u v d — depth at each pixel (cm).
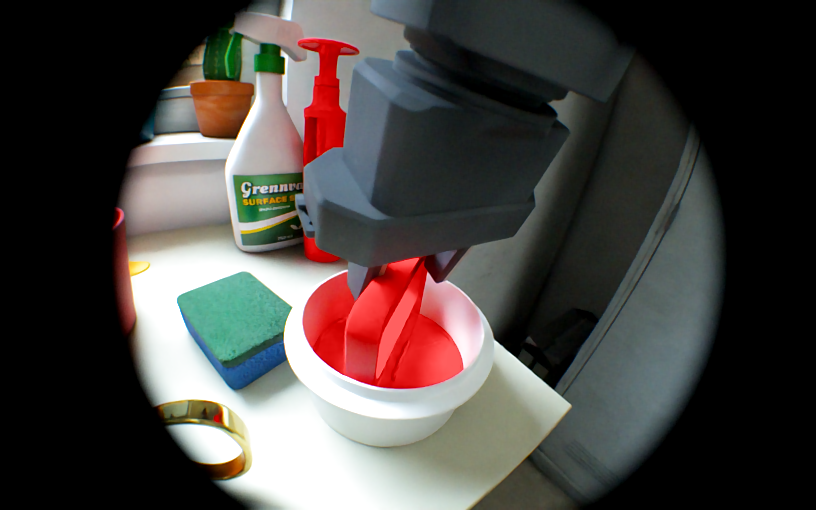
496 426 17.8
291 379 18.6
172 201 32.8
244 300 20.4
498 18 5.1
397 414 12.2
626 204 97.4
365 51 38.4
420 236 10.7
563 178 93.4
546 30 5.1
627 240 99.3
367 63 8.5
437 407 12.9
